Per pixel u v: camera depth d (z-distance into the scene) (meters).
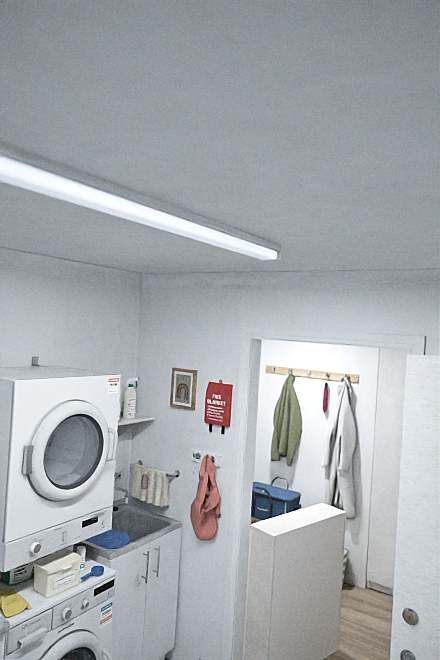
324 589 3.315
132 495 3.351
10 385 2.126
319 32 0.571
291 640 3.108
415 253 1.970
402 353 4.171
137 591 2.862
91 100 0.782
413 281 2.454
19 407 2.129
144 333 3.442
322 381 4.552
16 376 2.248
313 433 4.586
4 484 2.127
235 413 3.018
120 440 3.384
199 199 1.339
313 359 4.607
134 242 2.117
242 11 0.542
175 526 3.115
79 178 1.151
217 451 3.082
